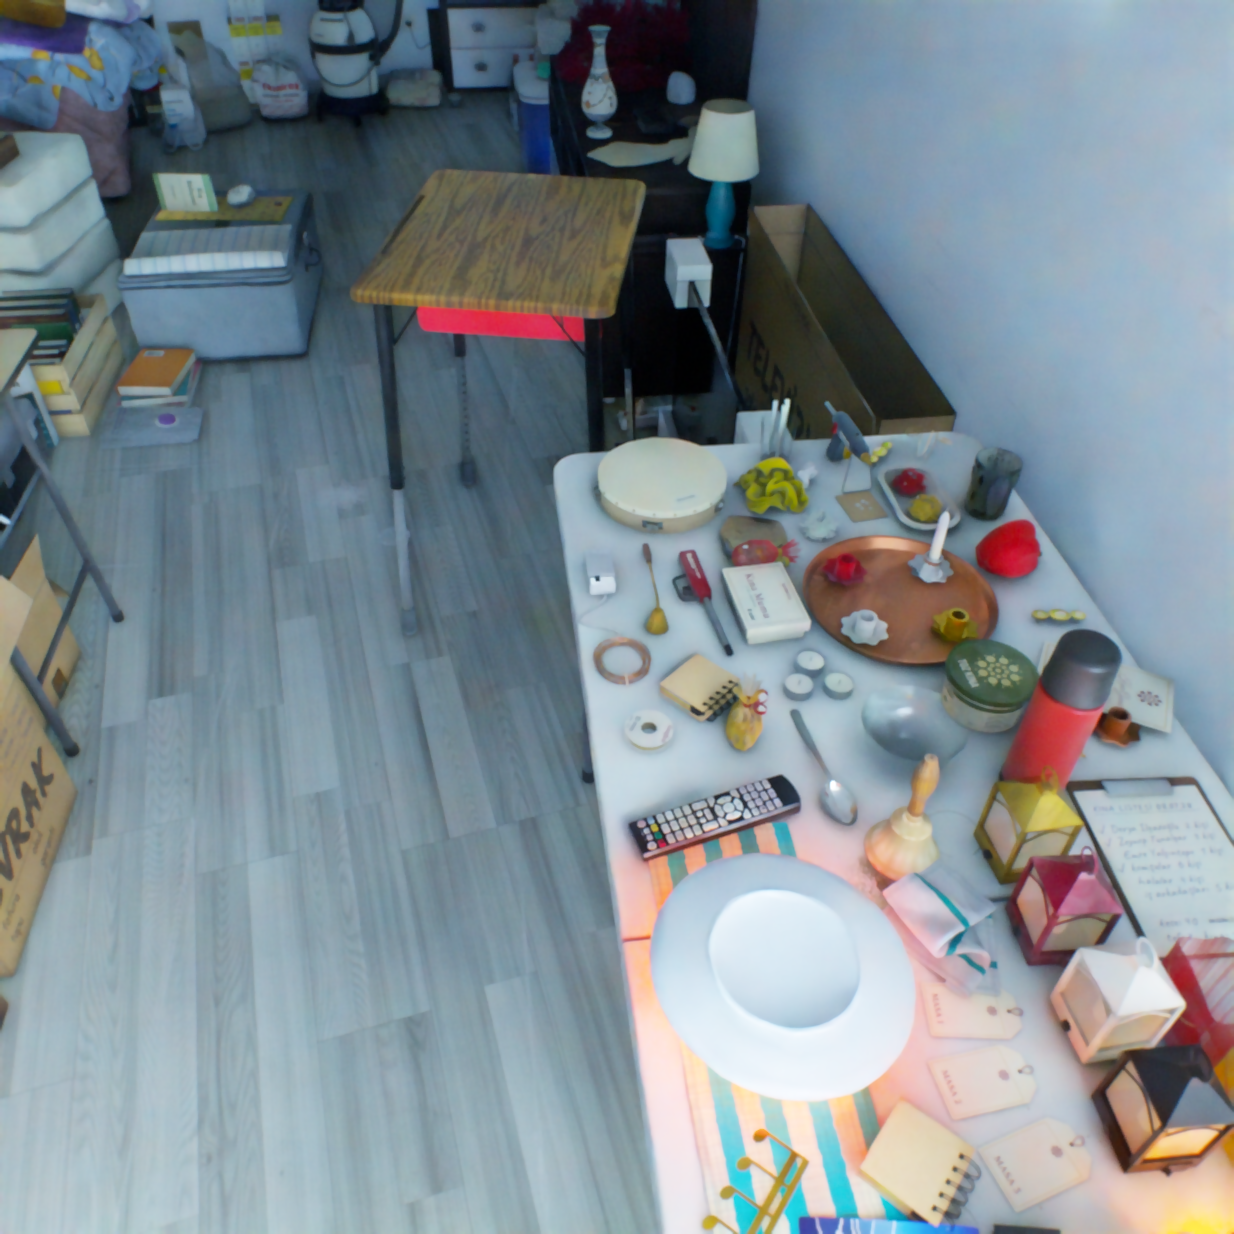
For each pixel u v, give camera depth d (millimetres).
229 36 5350
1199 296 1243
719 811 1149
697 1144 908
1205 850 1142
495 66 5384
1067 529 1573
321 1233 1510
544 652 2420
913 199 2041
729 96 3332
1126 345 1393
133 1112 1633
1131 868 1124
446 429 3135
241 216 3572
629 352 2560
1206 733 1290
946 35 1848
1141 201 1338
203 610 2512
